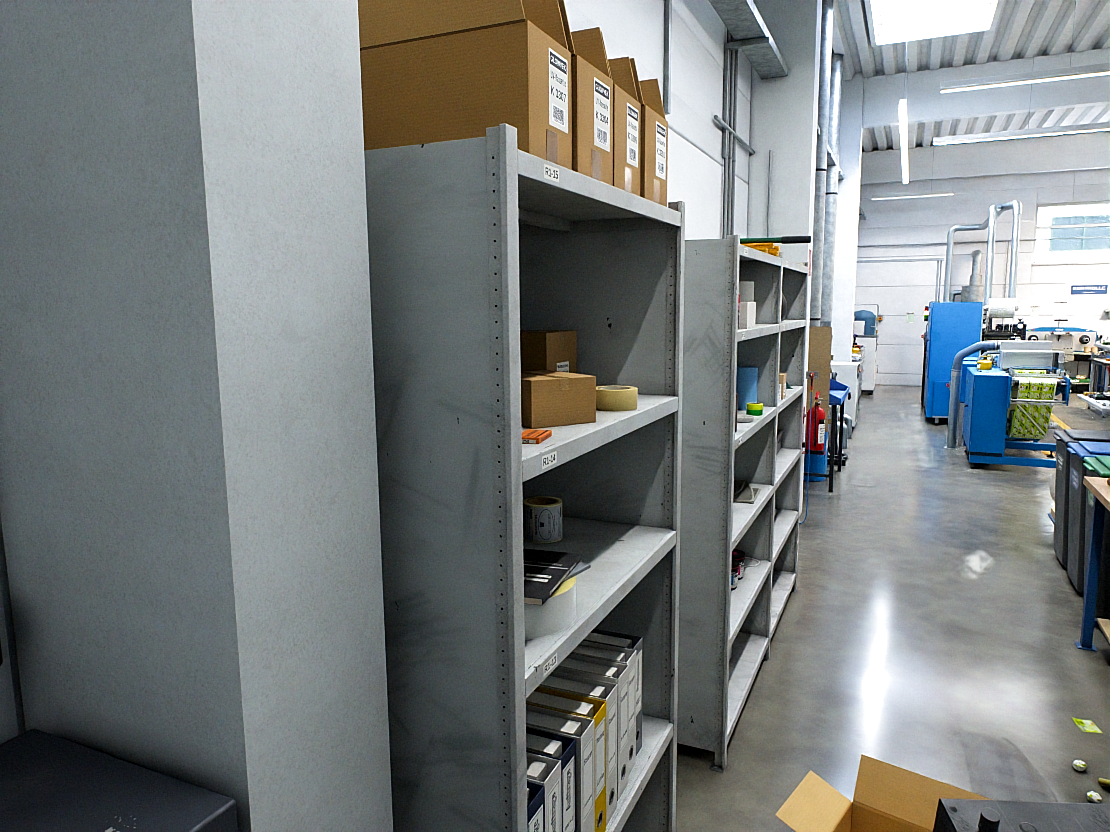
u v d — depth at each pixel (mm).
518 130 1307
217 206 922
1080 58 9696
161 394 984
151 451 1007
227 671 1002
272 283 1008
